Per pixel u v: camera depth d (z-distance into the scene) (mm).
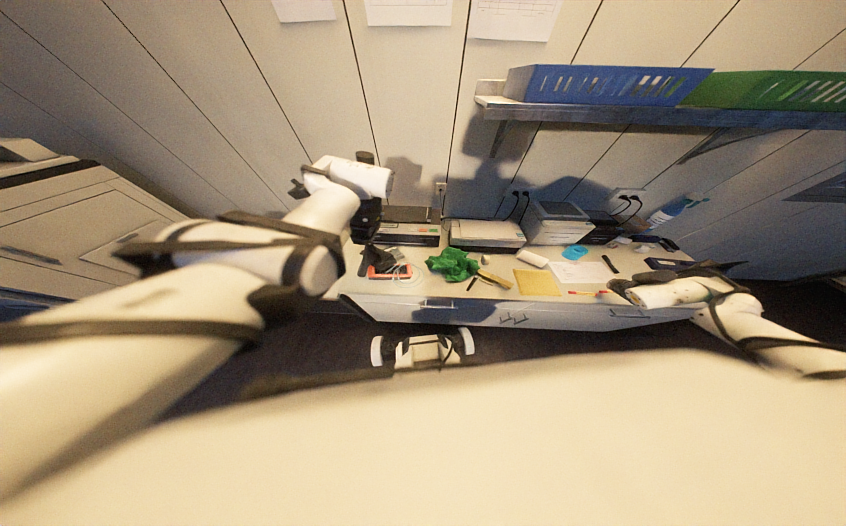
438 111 606
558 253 812
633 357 72
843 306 1450
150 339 93
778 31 436
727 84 394
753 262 1319
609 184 816
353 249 882
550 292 650
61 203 683
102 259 771
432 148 712
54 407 68
